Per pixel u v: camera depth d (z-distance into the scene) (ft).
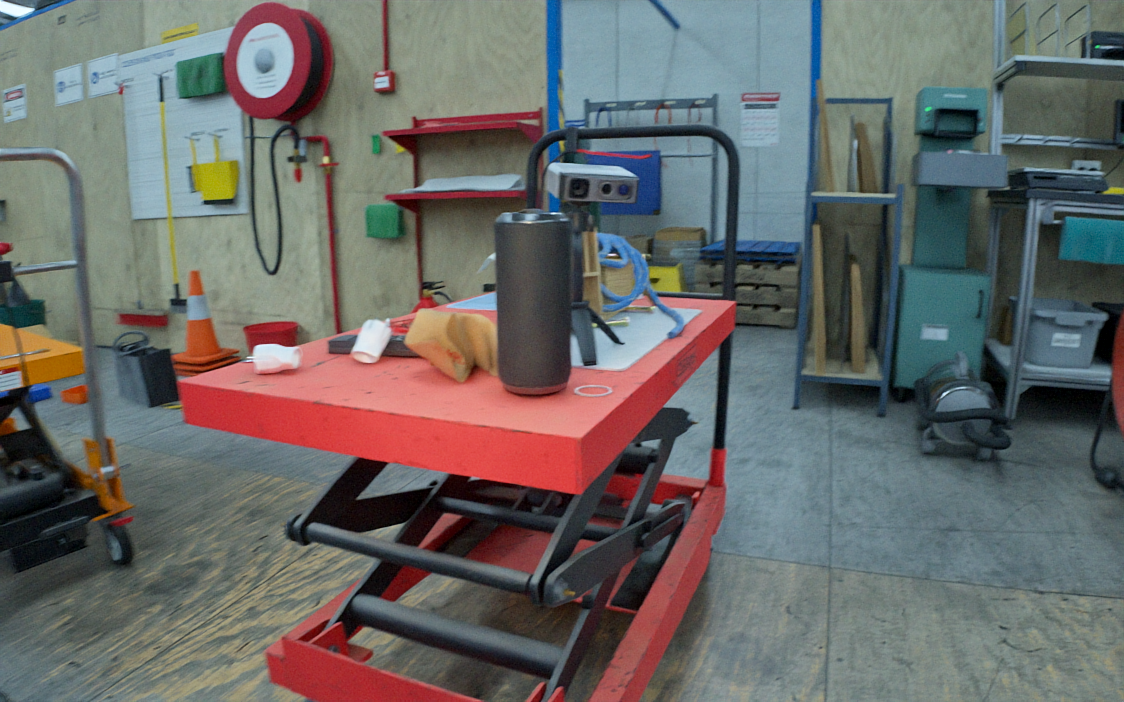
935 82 9.395
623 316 3.912
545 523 3.744
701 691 3.816
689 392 9.857
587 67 18.579
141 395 9.374
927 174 7.810
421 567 2.743
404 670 4.023
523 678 3.965
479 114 9.353
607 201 2.791
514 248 2.246
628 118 18.520
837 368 8.990
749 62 17.073
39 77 12.553
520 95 9.087
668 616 3.581
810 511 6.061
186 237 11.839
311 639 3.132
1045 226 9.280
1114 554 4.948
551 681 2.808
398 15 9.435
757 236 18.039
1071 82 8.686
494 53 9.075
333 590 4.883
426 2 9.242
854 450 7.499
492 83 9.184
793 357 11.903
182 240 11.893
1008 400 7.938
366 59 9.772
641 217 19.030
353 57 9.840
